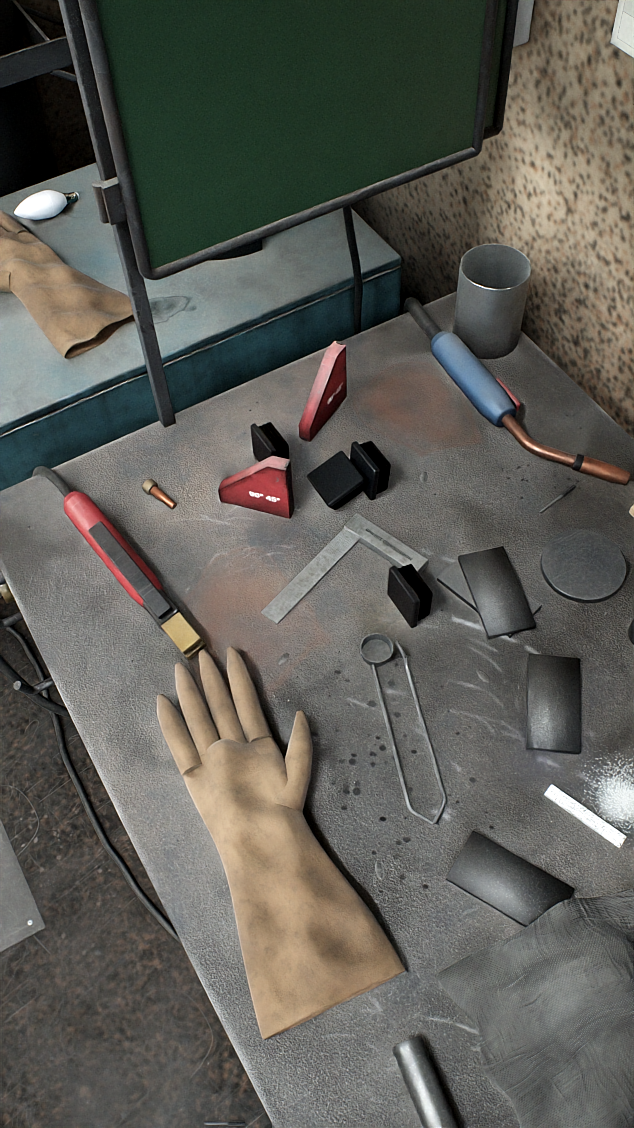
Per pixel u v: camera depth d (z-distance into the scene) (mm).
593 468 1067
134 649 980
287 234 1315
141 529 1064
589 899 815
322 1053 766
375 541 1029
